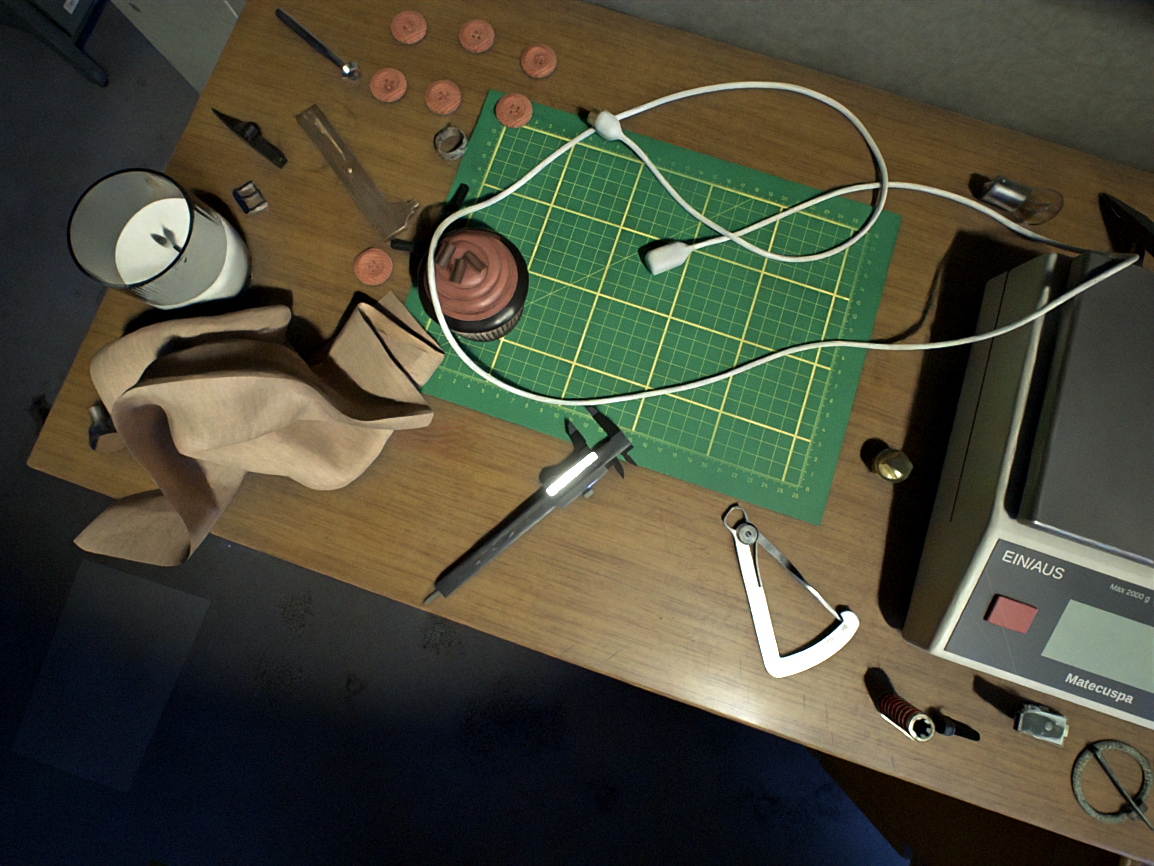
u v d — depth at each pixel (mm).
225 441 218
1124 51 257
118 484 285
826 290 296
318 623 1139
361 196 304
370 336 263
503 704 1114
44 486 1180
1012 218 305
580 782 1094
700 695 270
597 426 286
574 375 290
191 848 1078
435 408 291
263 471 251
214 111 307
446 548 280
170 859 1075
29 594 1148
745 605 276
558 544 280
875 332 296
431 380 290
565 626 275
